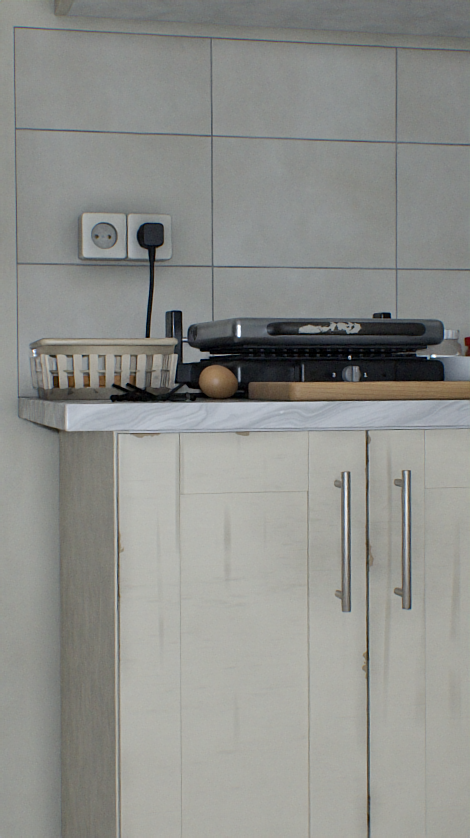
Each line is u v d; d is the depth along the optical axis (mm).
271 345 1928
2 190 2137
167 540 1621
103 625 1719
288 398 1663
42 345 1840
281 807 1669
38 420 1849
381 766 1688
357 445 1672
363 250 2273
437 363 1983
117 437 1611
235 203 2223
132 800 1619
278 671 1664
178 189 2201
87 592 1858
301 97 2243
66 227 2161
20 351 2149
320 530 1664
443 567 1710
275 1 2077
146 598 1617
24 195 2145
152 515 1616
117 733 1633
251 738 1658
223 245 2220
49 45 2149
